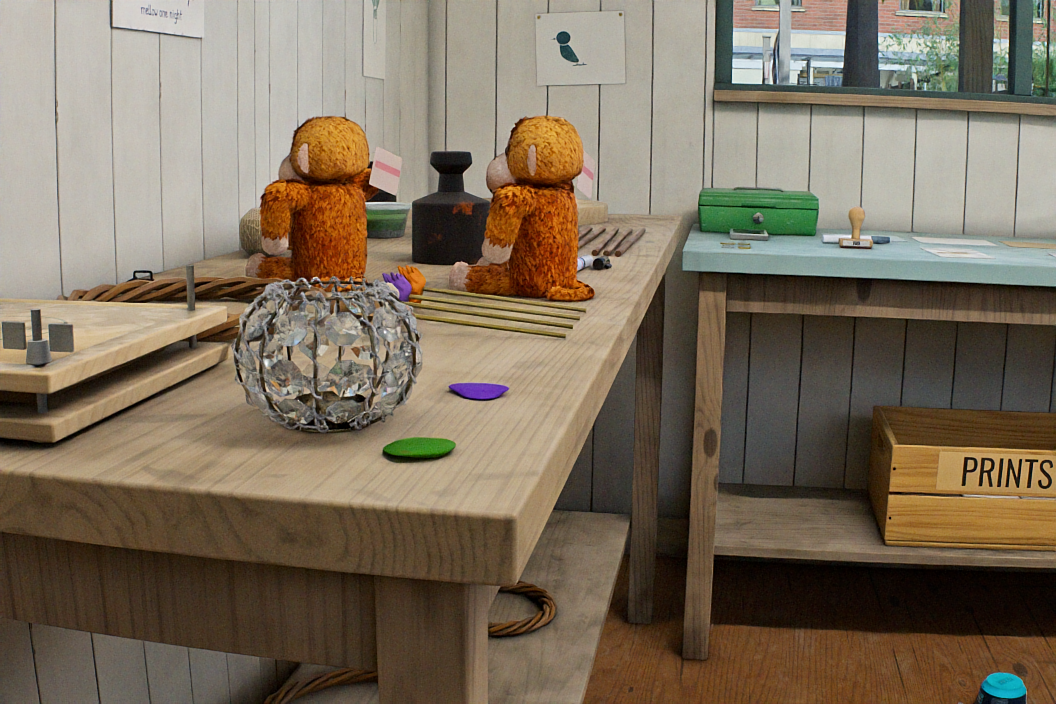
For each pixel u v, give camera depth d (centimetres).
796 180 250.9
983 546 211.9
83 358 64.5
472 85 259.8
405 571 54.2
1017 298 195.6
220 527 55.6
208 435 65.2
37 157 111.3
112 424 67.0
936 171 245.0
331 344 92.5
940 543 213.4
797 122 248.6
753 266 198.8
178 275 133.2
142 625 62.6
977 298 196.9
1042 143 239.6
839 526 226.8
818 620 233.4
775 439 261.9
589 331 99.3
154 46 134.3
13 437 61.6
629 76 253.4
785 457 262.2
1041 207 242.0
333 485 56.7
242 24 159.3
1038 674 204.7
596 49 253.3
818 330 255.8
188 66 143.7
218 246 156.2
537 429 67.6
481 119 260.9
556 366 85.1
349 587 59.8
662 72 251.9
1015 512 209.6
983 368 250.6
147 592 62.1
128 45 128.0
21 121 108.0
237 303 112.8
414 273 110.2
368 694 157.7
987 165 242.7
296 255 122.7
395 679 58.7
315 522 54.6
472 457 61.9
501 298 109.6
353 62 208.5
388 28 228.6
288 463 60.2
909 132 244.6
